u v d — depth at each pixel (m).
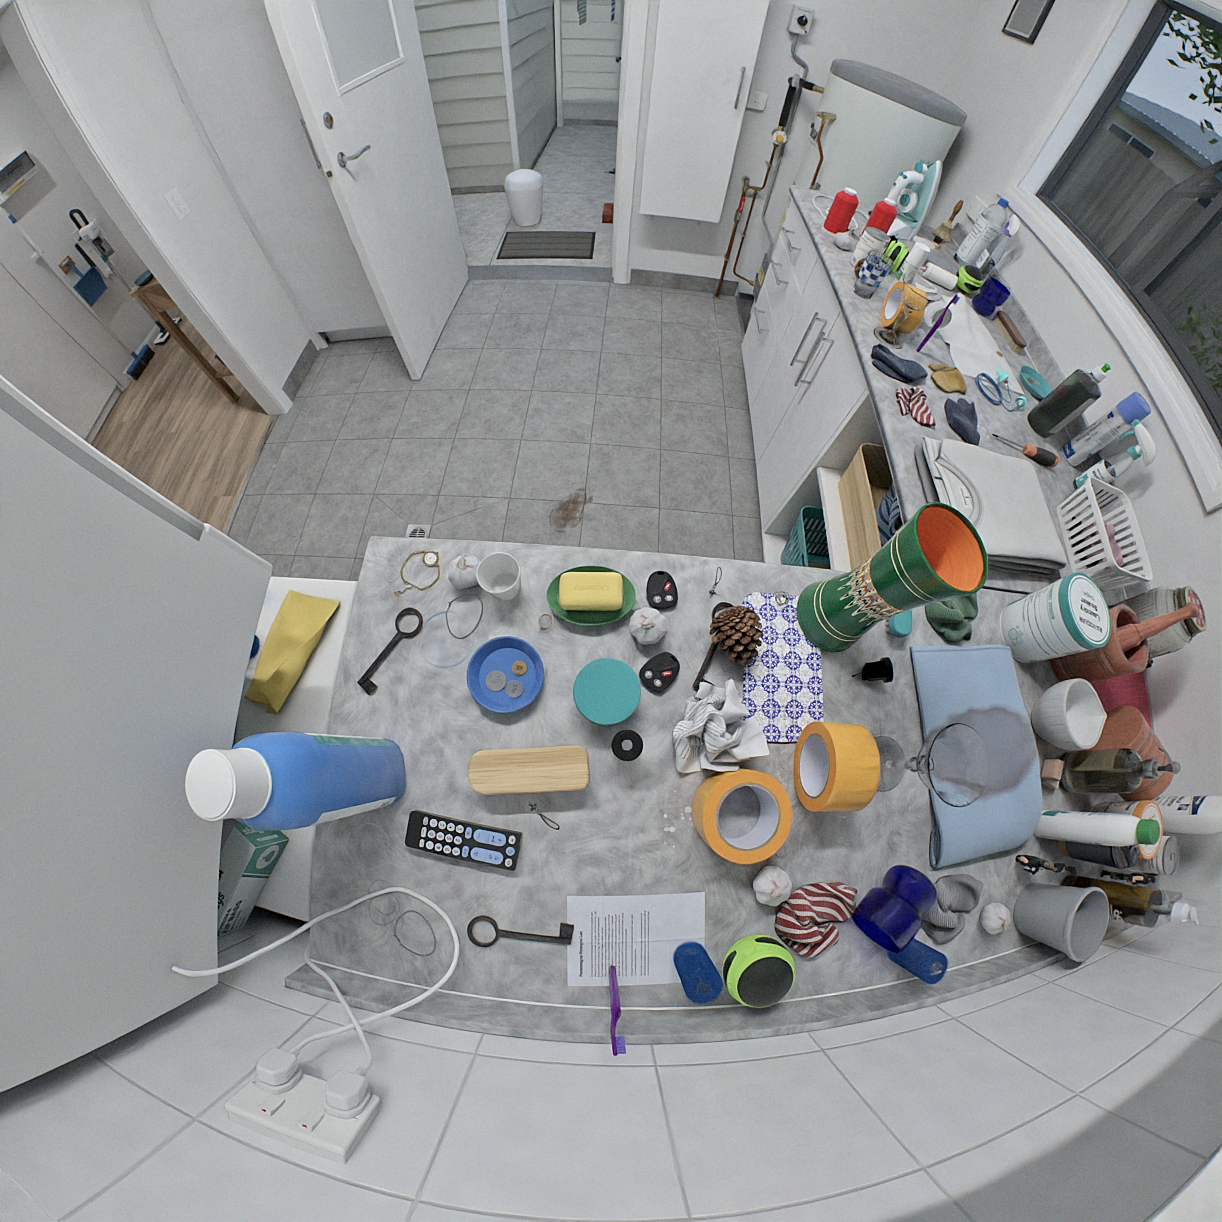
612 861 0.509
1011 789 0.509
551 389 1.850
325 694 0.598
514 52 1.618
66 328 1.299
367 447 1.724
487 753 0.502
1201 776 0.454
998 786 0.520
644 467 1.740
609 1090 0.310
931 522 0.421
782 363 1.345
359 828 0.501
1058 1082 0.195
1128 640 0.492
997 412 0.800
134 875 0.242
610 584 0.569
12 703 0.156
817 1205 0.156
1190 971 0.236
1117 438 0.682
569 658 0.584
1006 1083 0.225
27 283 0.941
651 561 0.632
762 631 0.561
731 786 0.486
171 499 1.620
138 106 0.481
